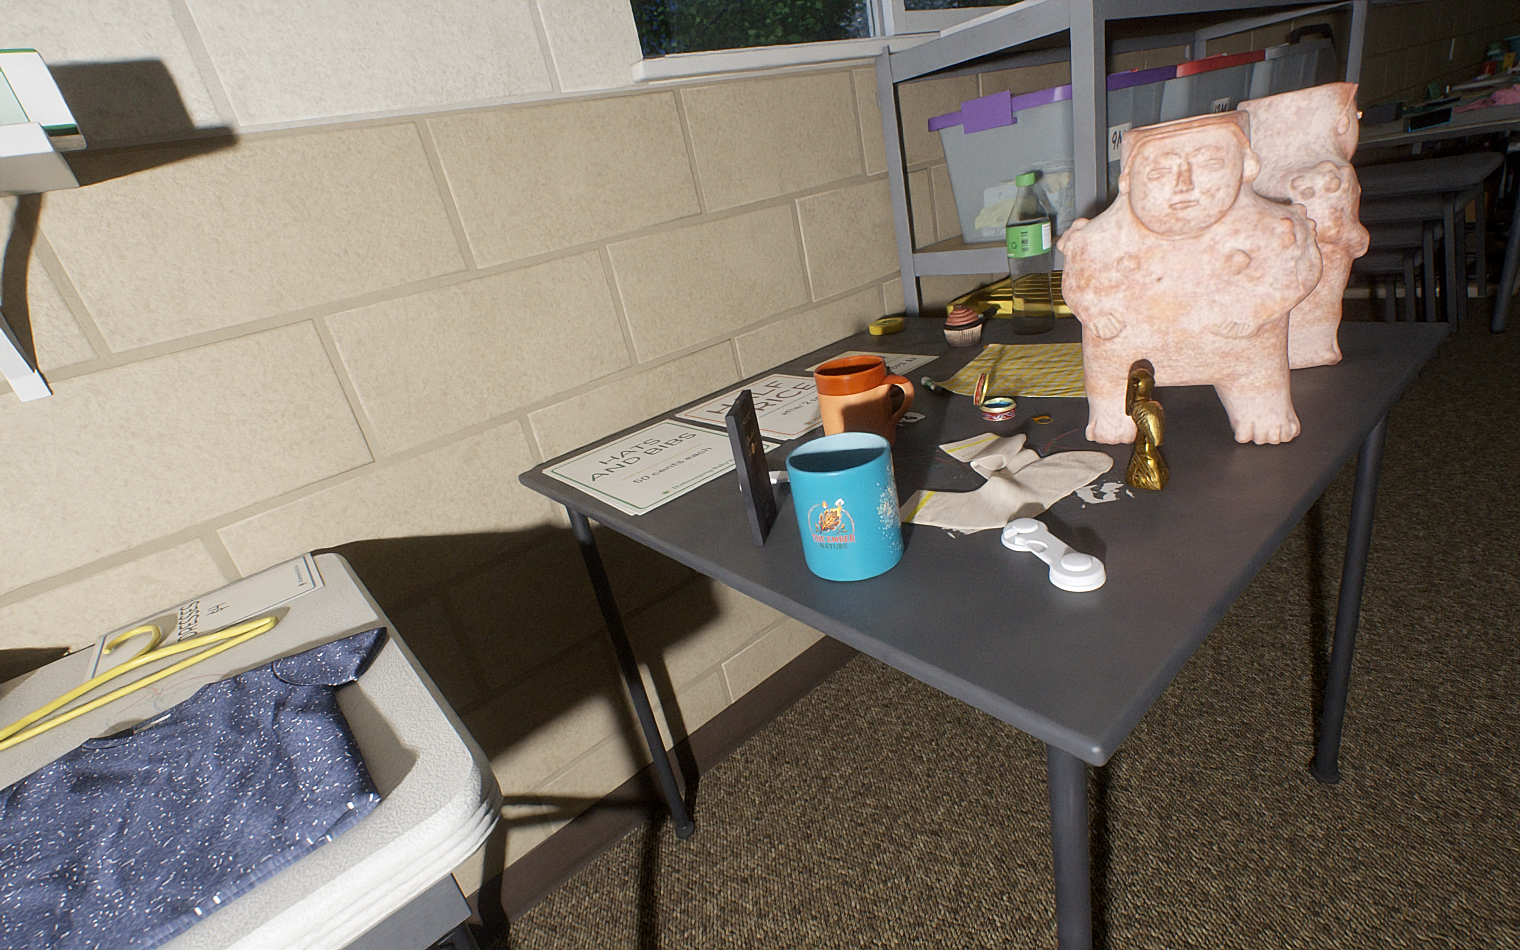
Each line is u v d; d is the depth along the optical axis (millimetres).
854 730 1446
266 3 792
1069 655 456
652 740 1201
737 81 1194
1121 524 585
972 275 1698
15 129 544
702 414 1109
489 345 1012
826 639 1590
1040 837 1149
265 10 793
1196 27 2040
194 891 411
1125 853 1096
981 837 1170
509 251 1006
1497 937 898
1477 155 2174
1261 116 754
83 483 766
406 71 889
